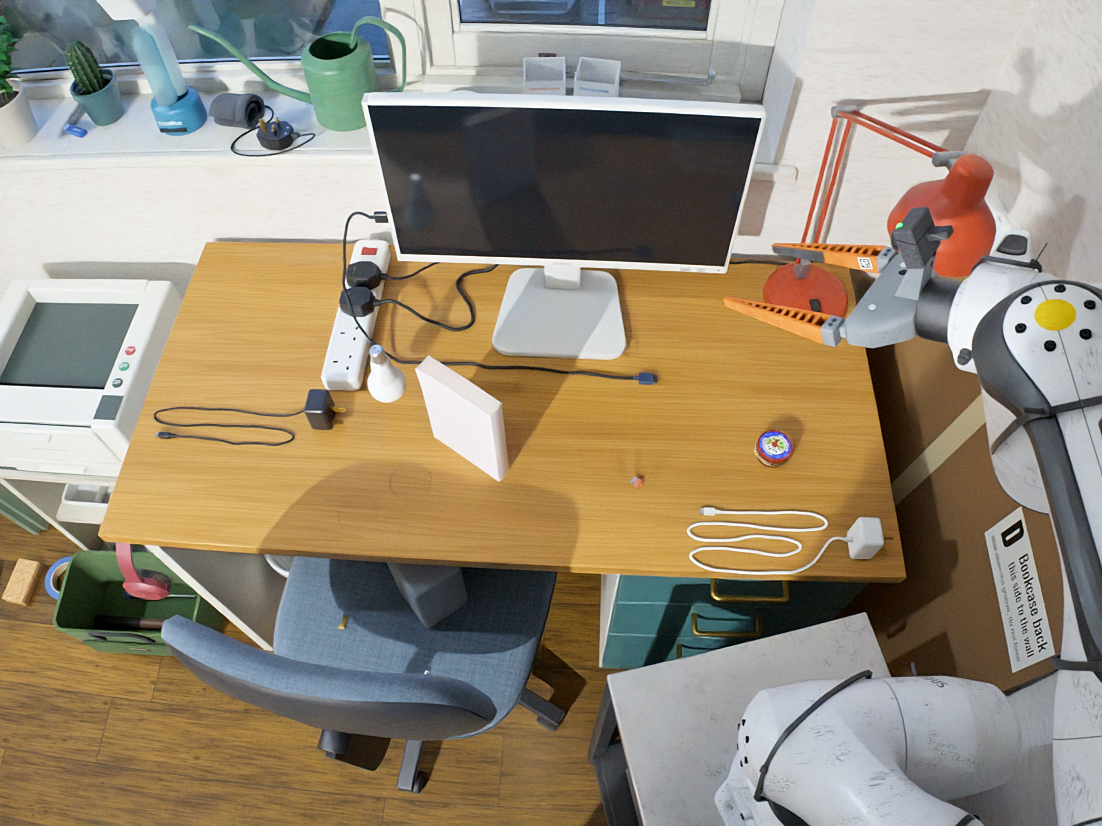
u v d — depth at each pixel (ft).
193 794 5.244
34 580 6.019
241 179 4.396
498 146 3.481
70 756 5.345
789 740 2.054
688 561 3.653
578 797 5.280
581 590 6.082
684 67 4.306
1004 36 3.355
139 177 4.393
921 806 1.801
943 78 3.586
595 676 5.730
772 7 3.905
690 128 3.340
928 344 4.191
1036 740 3.012
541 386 4.168
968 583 3.580
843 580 3.652
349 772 5.356
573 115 3.318
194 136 4.271
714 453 3.955
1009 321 1.478
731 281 4.555
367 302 4.239
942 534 3.862
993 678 3.282
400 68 4.349
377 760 4.187
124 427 4.296
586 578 6.133
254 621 5.397
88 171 4.354
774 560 3.652
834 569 3.625
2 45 3.813
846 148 4.002
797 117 3.862
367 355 4.253
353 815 5.203
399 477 3.885
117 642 5.497
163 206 4.593
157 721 5.509
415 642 4.338
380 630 4.373
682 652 5.086
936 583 3.862
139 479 3.871
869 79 3.635
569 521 3.761
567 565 3.646
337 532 3.728
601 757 4.970
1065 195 3.012
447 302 4.470
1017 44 3.349
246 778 5.316
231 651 2.770
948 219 2.832
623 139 3.413
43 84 4.451
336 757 3.452
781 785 2.049
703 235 3.887
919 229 1.918
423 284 4.542
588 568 3.649
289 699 2.713
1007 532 3.325
